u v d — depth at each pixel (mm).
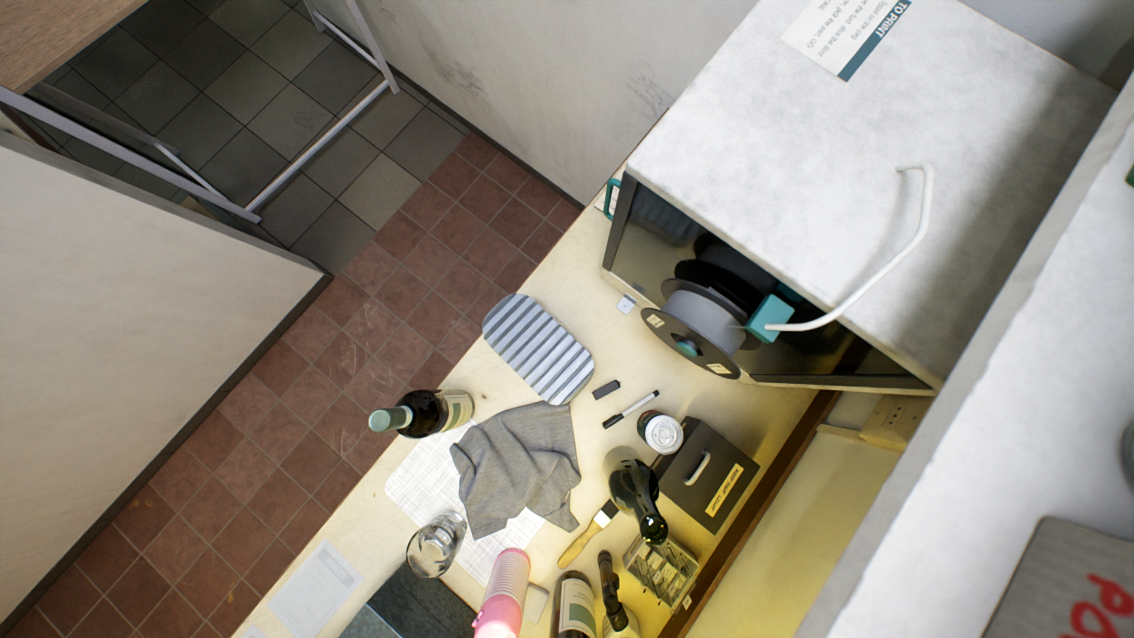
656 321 505
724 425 725
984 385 200
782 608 501
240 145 1842
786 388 737
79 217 880
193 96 1893
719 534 691
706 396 735
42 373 1017
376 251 1740
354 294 1704
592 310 767
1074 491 190
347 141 1841
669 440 627
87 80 1916
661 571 646
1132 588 150
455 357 1650
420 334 1670
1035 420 196
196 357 1383
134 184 1809
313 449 1586
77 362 1070
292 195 1792
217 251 1199
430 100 1871
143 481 1543
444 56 1396
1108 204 217
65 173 817
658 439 628
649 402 734
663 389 738
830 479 578
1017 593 177
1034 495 190
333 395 1626
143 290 1093
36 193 801
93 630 1472
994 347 205
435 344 1662
